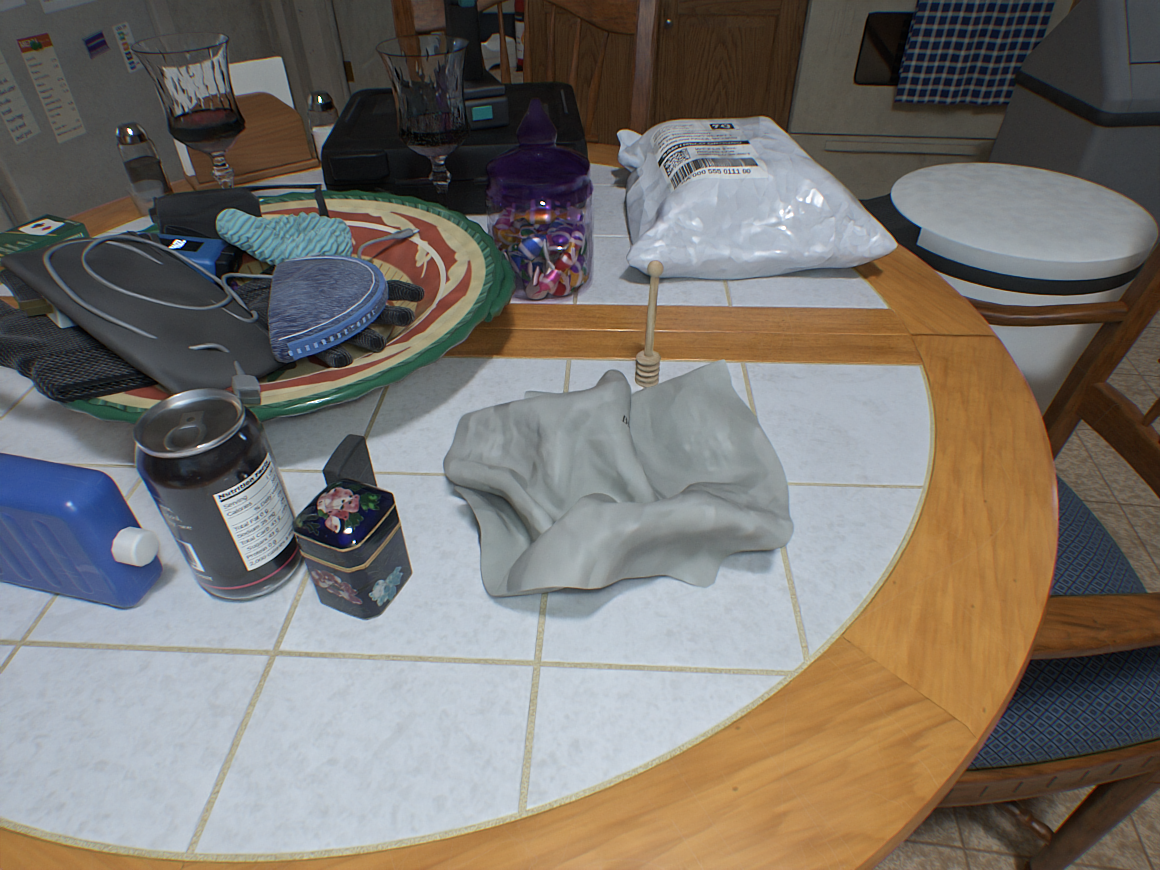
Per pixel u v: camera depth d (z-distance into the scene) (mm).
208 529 398
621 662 411
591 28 2429
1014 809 937
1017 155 1859
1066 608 523
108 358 512
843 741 374
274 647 423
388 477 530
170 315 519
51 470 404
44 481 398
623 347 656
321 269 566
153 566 446
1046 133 1750
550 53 1260
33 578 441
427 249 680
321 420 583
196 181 951
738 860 332
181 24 2535
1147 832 1045
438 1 1226
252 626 433
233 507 396
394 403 598
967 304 705
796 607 439
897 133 2464
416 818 348
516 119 893
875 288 733
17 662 417
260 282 655
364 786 360
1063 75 1685
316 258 611
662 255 712
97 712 392
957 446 547
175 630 432
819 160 2559
